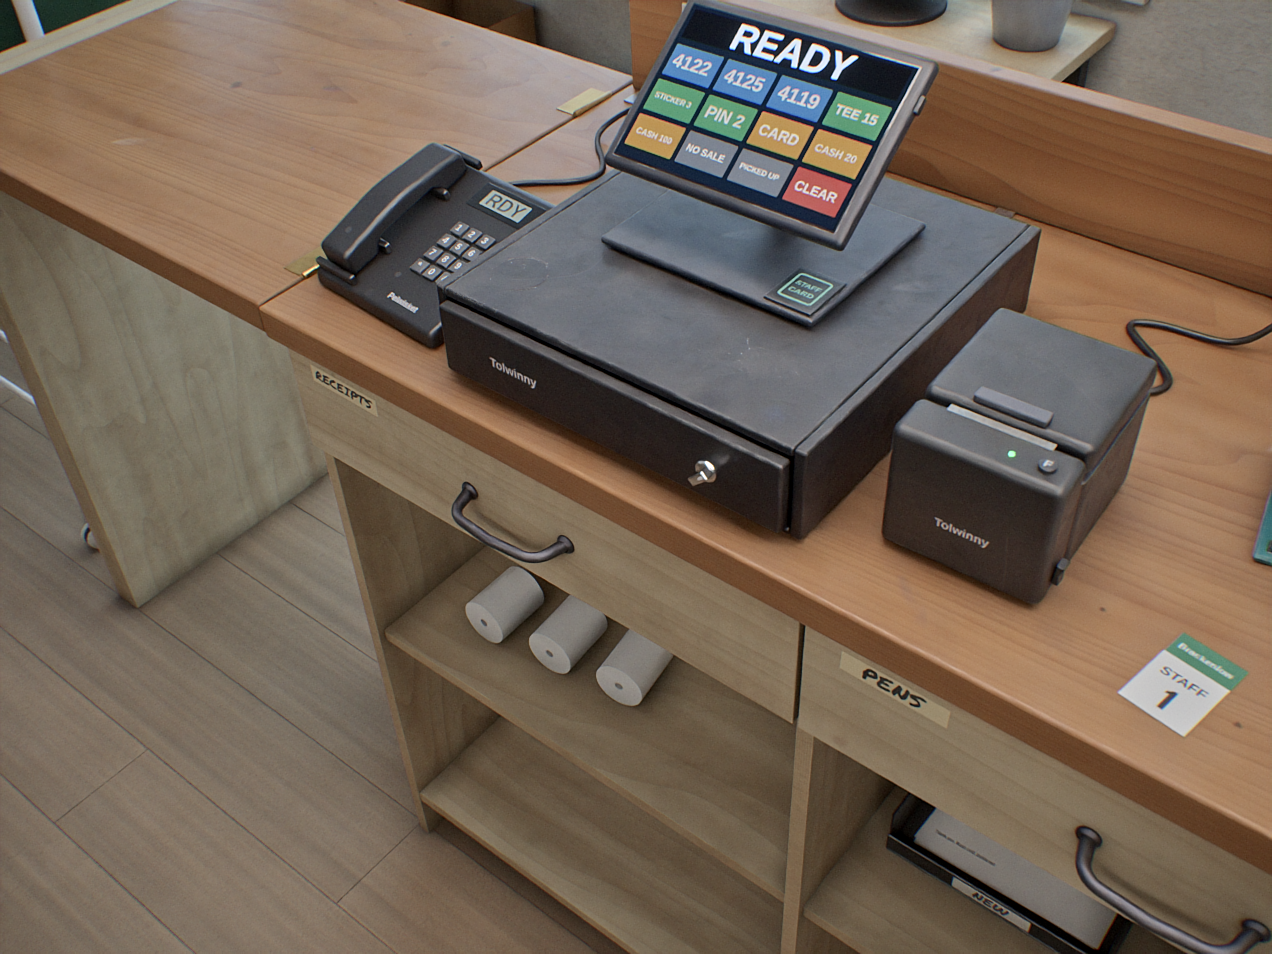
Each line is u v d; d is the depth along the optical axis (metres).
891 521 1.073
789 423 1.061
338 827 2.078
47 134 1.698
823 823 1.367
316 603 2.436
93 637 2.394
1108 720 0.956
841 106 1.134
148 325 2.207
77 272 2.061
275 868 2.028
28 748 2.215
